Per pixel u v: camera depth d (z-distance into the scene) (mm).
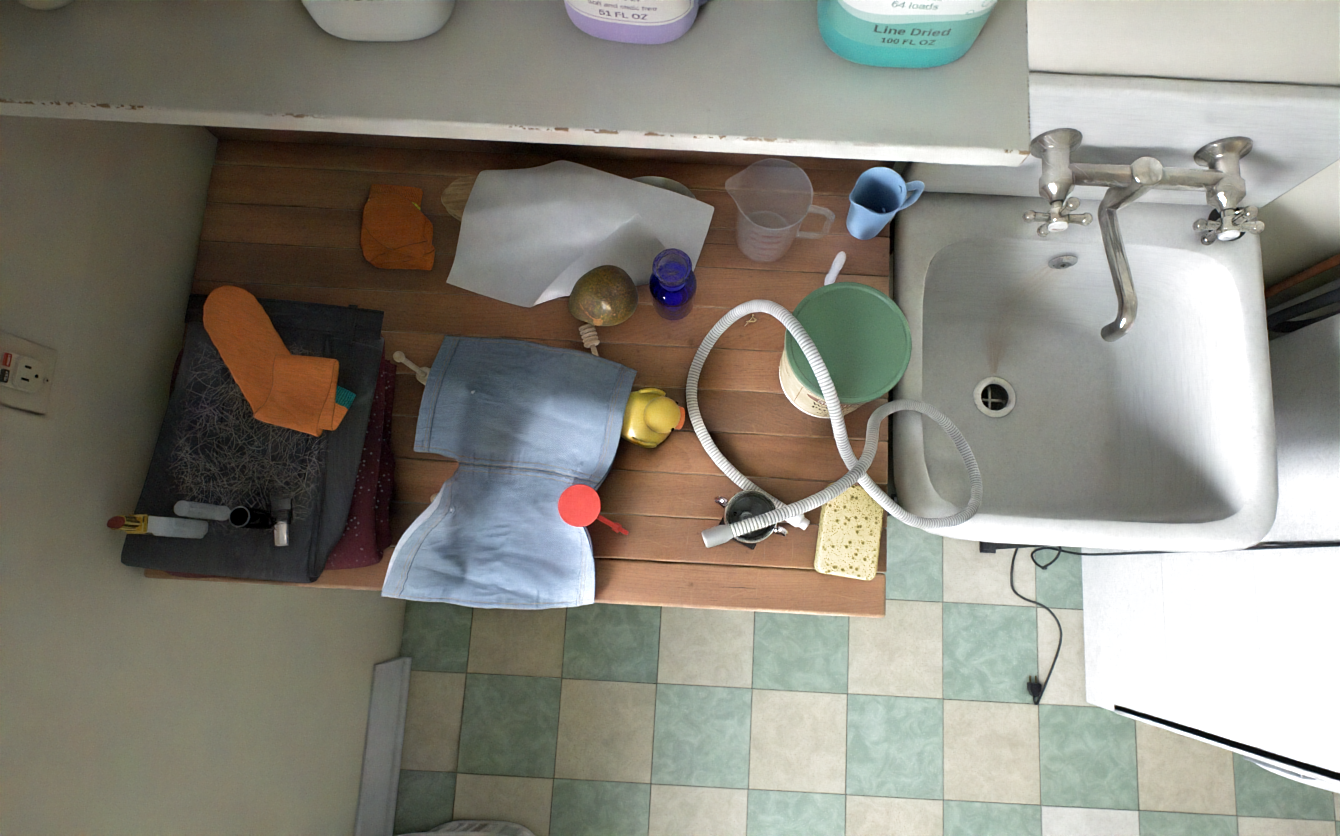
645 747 1716
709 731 1722
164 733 954
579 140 566
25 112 570
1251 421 950
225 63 562
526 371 905
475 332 928
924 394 1237
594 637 1757
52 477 765
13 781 738
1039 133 854
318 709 1363
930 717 1728
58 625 782
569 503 762
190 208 951
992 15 570
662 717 1727
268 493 813
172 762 972
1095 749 1716
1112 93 783
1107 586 1653
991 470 1216
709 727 1723
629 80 561
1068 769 1709
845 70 562
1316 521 1114
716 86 560
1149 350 1152
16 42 565
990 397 1262
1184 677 1386
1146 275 1067
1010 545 1635
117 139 828
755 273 942
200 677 1020
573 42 566
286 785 1263
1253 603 1228
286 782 1263
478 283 938
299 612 1276
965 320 1243
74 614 802
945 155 560
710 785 1702
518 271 941
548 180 904
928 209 994
